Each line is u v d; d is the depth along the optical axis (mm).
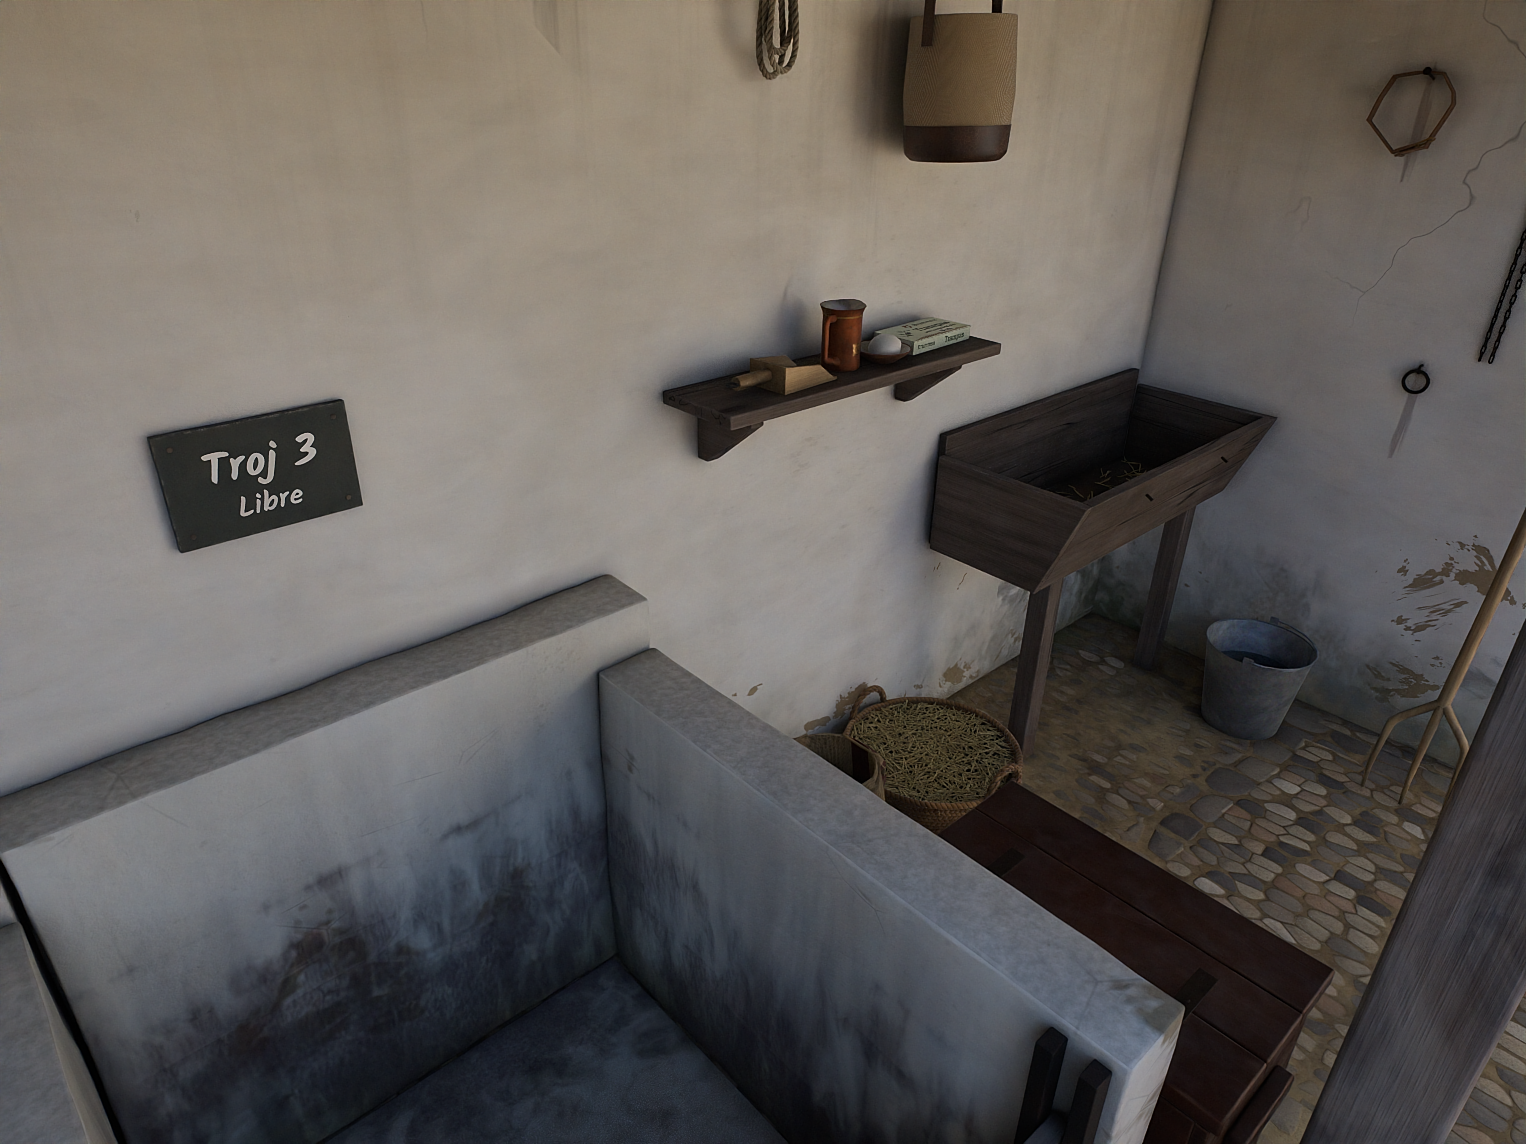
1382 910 2328
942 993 1341
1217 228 2850
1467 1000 1035
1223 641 3013
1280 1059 1624
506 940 1930
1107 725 2952
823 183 1974
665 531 2022
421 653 1685
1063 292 2695
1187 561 3225
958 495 2517
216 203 1285
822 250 2037
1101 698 3076
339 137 1355
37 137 1143
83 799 1346
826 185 1981
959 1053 1349
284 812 1504
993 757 2530
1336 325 2697
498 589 1795
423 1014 1850
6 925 1292
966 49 1819
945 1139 1439
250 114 1276
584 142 1598
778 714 2504
